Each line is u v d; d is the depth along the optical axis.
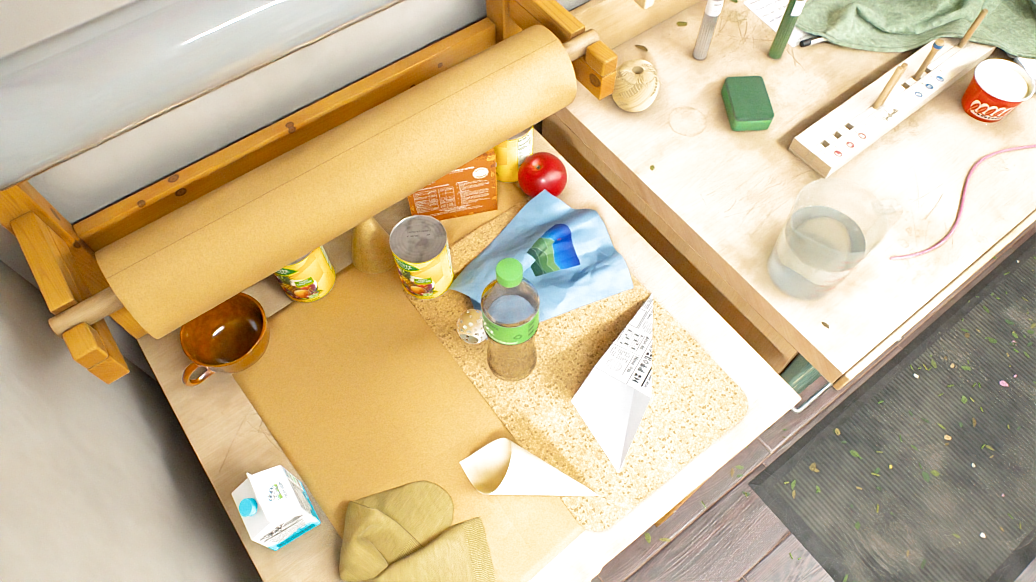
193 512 0.891
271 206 0.675
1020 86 1.103
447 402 0.895
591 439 0.869
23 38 0.638
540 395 0.897
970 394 1.850
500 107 0.761
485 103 0.752
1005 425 1.808
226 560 0.896
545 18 0.857
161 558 0.699
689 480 0.848
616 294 0.971
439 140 0.737
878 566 1.637
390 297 0.971
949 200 1.059
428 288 0.938
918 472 1.747
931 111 1.149
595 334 0.940
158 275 0.640
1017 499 1.714
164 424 1.020
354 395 0.899
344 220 0.720
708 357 0.925
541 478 0.805
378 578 0.777
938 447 1.779
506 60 0.765
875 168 1.088
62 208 0.794
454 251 1.005
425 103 0.733
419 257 0.881
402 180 0.733
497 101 0.757
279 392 0.901
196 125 0.826
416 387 0.905
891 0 1.263
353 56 0.899
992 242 1.021
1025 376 1.876
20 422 0.592
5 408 0.582
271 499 0.741
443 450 0.864
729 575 1.630
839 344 0.939
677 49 1.217
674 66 1.196
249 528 0.736
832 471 1.748
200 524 0.887
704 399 0.896
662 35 1.234
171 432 1.029
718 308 1.093
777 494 1.719
